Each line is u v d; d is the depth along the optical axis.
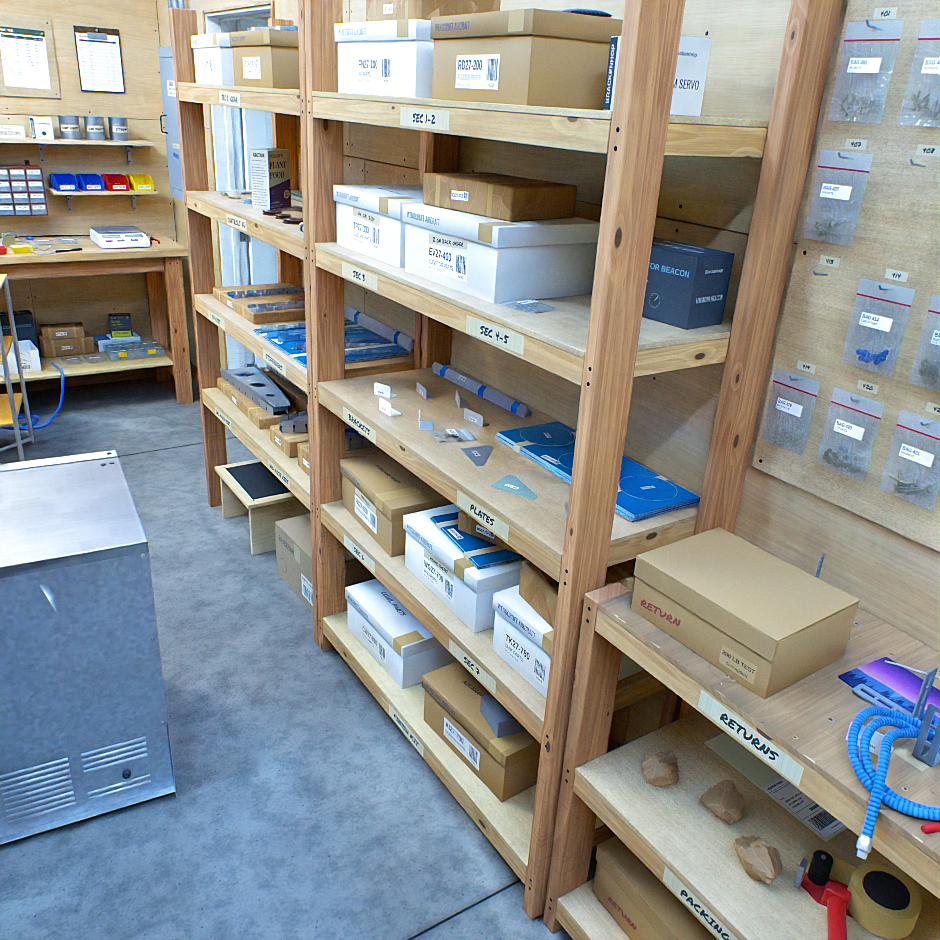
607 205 1.328
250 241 4.480
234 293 3.246
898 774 1.195
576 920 1.830
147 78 4.735
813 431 1.603
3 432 4.415
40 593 1.847
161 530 3.552
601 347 1.403
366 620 2.587
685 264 1.593
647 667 1.479
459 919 1.950
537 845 1.870
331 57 2.142
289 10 3.231
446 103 1.651
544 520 1.728
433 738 2.295
